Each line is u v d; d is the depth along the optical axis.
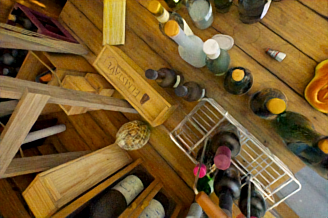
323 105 0.504
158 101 0.637
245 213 0.478
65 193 0.501
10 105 0.720
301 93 0.557
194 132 0.689
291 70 0.563
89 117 0.877
